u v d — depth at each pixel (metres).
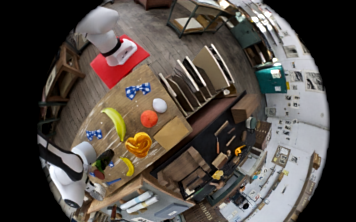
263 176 1.432
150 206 0.533
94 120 0.307
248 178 1.578
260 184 1.332
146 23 0.772
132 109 0.381
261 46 1.172
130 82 0.348
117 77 0.363
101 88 0.872
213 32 1.216
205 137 0.558
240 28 1.002
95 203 0.368
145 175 0.541
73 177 0.068
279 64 1.057
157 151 0.466
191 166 0.552
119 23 0.532
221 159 0.593
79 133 0.267
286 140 1.450
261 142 1.712
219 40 1.347
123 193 0.380
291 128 1.449
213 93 0.848
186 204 0.675
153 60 1.073
